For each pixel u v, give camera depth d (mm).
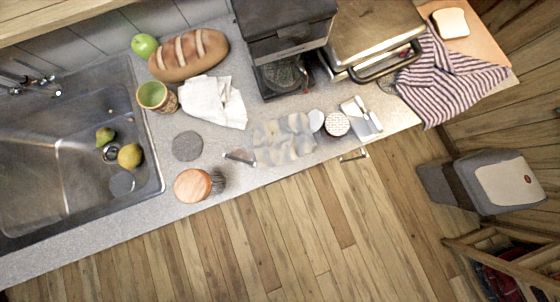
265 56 408
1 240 592
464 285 1356
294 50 420
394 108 641
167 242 1441
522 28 886
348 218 1446
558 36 797
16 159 689
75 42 608
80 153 810
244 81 668
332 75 617
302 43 408
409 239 1415
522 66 933
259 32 340
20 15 505
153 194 605
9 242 590
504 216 1284
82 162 803
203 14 681
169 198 606
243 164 619
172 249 1432
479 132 1239
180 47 596
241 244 1430
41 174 739
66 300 1388
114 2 516
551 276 937
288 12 344
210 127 642
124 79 675
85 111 739
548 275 949
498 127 1126
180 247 1434
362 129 620
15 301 1393
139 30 649
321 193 1480
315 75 667
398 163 1507
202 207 599
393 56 644
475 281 1252
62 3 508
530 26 861
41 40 568
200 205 601
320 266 1394
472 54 645
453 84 623
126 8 573
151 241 1445
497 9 943
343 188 1483
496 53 644
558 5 769
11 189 649
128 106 800
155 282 1397
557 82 846
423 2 707
